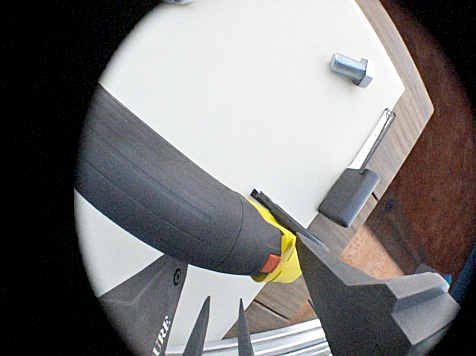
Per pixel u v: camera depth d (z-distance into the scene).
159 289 0.075
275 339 0.245
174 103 0.167
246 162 0.200
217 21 0.164
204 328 0.101
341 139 0.234
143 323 0.062
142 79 0.153
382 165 0.266
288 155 0.214
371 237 1.408
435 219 1.706
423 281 0.055
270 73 0.191
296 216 0.233
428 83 1.349
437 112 1.444
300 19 0.189
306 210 0.236
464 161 1.752
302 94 0.206
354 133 0.239
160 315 0.075
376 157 0.260
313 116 0.216
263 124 0.198
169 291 0.084
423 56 1.286
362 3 0.209
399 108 0.259
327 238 0.256
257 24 0.176
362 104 0.235
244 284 0.227
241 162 0.198
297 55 0.196
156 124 0.165
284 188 0.221
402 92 0.255
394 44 0.236
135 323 0.057
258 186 0.209
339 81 0.218
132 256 0.177
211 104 0.178
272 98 0.196
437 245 1.821
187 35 0.158
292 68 0.197
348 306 0.073
